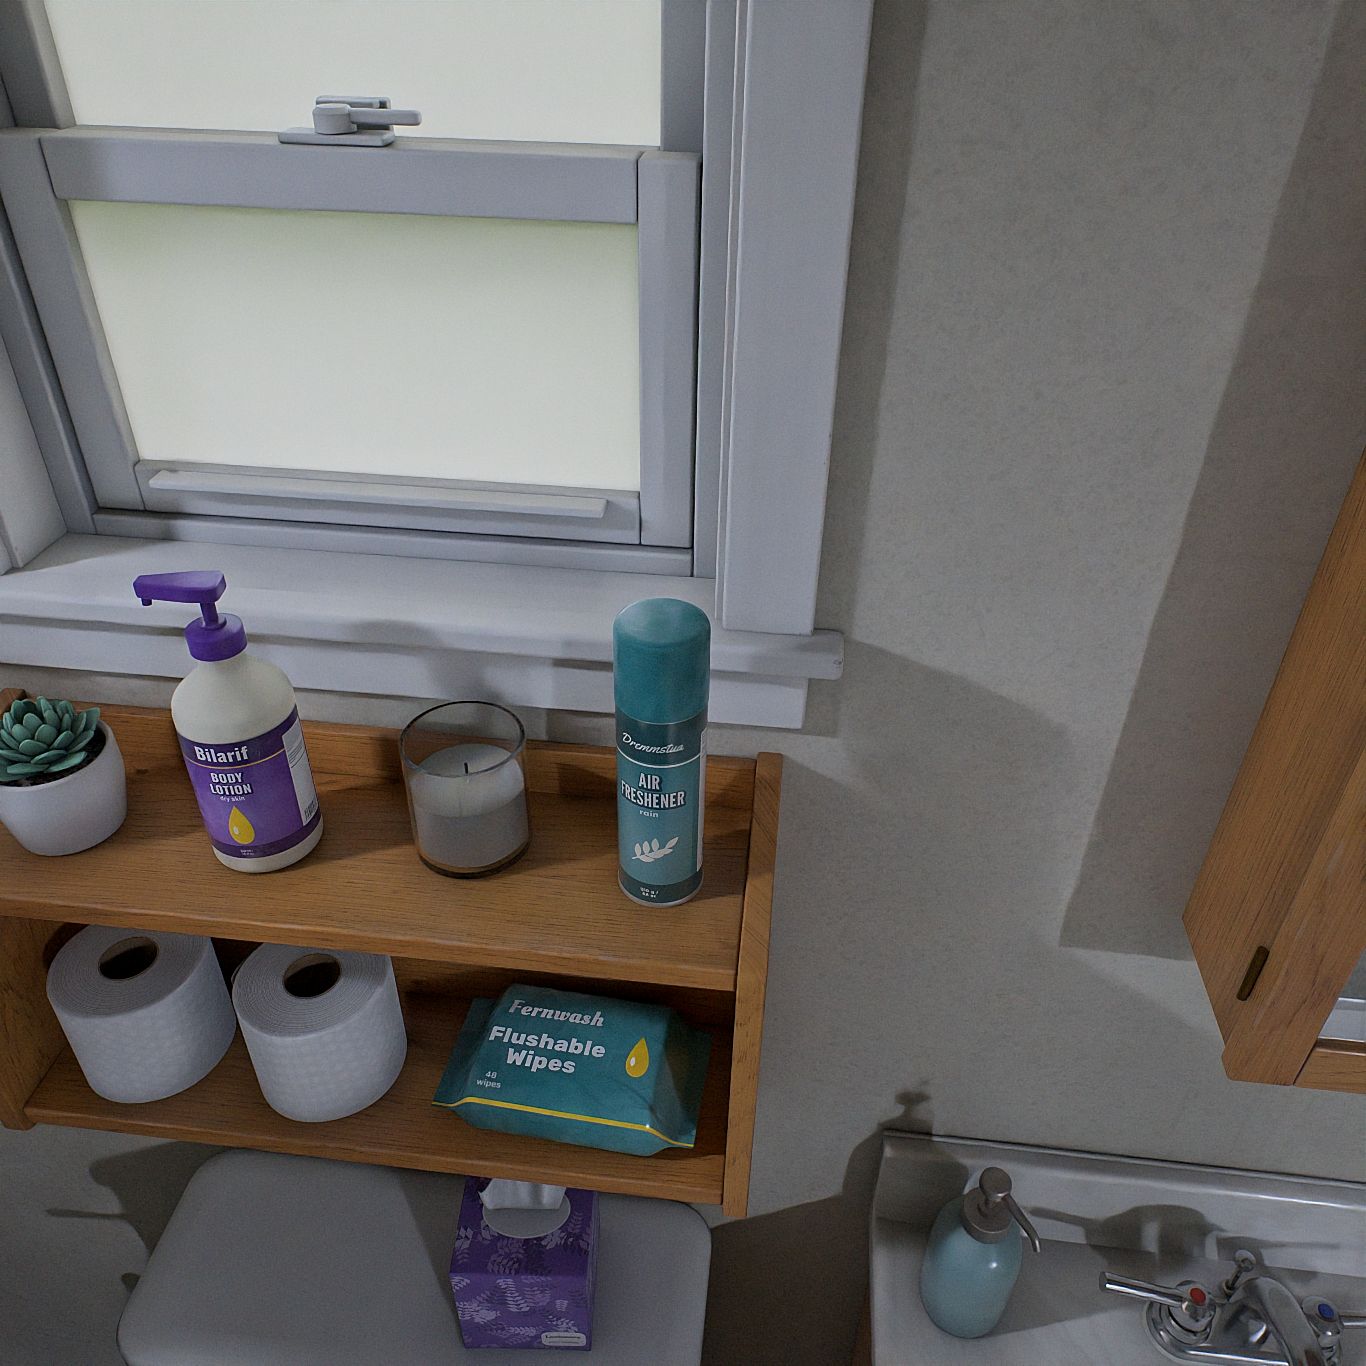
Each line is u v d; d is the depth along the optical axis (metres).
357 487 0.754
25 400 0.747
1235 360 0.587
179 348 0.734
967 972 0.874
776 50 0.520
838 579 0.689
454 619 0.712
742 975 0.664
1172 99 0.523
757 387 0.612
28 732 0.704
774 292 0.582
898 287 0.586
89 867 0.733
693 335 0.677
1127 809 0.764
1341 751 0.602
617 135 0.669
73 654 0.781
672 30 0.619
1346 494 0.619
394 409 0.741
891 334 0.600
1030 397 0.611
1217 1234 0.994
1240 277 0.564
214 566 0.765
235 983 0.828
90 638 0.771
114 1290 1.370
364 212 0.660
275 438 0.763
